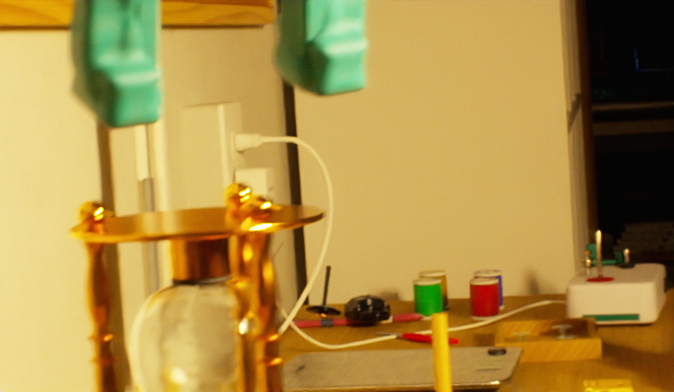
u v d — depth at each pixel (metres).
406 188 2.153
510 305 2.018
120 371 1.431
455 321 1.932
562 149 2.119
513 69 2.119
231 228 0.464
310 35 0.452
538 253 2.136
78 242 1.339
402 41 2.136
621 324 1.839
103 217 0.490
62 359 1.286
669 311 1.900
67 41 1.338
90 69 0.427
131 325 1.471
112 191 1.437
